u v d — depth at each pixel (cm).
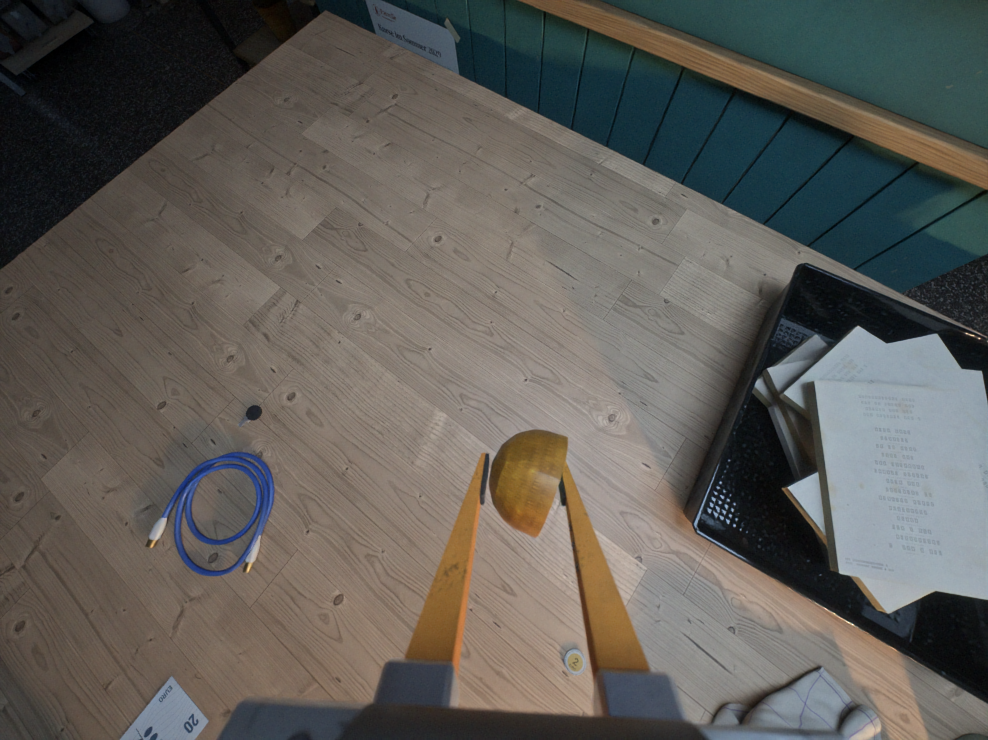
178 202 61.0
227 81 195.1
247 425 48.5
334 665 39.7
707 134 65.2
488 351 50.1
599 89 70.4
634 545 41.9
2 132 191.8
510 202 57.6
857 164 55.6
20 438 49.5
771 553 40.8
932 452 33.2
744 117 59.6
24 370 52.6
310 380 50.0
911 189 54.0
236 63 199.3
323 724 6.6
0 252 166.8
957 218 53.5
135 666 40.5
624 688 8.4
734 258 52.6
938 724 35.6
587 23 60.8
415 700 8.3
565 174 58.8
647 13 56.3
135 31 212.8
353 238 56.9
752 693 37.2
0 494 47.2
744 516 42.1
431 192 59.0
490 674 38.7
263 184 61.2
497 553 42.3
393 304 53.0
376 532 43.6
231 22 210.8
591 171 58.7
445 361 49.9
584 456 45.2
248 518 44.8
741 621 39.1
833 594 39.3
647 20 56.8
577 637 39.4
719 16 51.6
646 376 47.9
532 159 60.1
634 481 44.0
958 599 36.3
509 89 83.0
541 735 5.4
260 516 43.4
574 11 60.5
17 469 48.1
